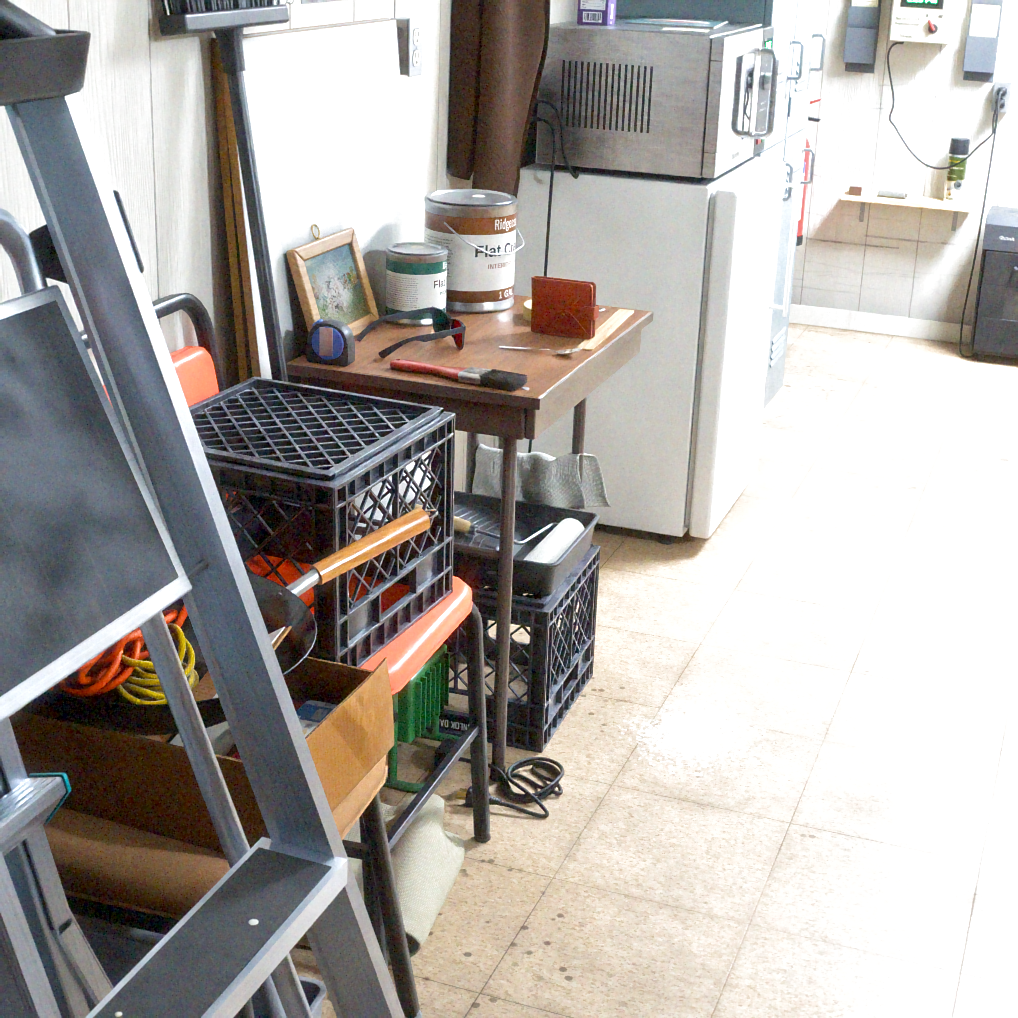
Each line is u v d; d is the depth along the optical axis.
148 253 2.290
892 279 5.701
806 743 2.888
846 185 5.653
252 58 2.419
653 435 3.663
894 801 2.707
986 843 2.591
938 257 5.621
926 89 5.457
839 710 3.013
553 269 3.621
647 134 3.453
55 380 1.323
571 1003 2.176
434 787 2.305
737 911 2.392
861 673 3.164
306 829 1.516
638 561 3.668
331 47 2.653
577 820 2.617
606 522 3.773
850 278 5.752
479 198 2.890
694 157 3.434
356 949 1.547
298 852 1.516
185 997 1.306
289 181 2.550
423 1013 2.145
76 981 1.487
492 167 3.235
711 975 2.244
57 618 1.252
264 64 2.453
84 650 1.271
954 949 2.318
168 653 1.479
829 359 5.405
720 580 3.581
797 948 2.310
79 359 1.357
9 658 1.196
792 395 4.982
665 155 3.454
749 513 3.987
